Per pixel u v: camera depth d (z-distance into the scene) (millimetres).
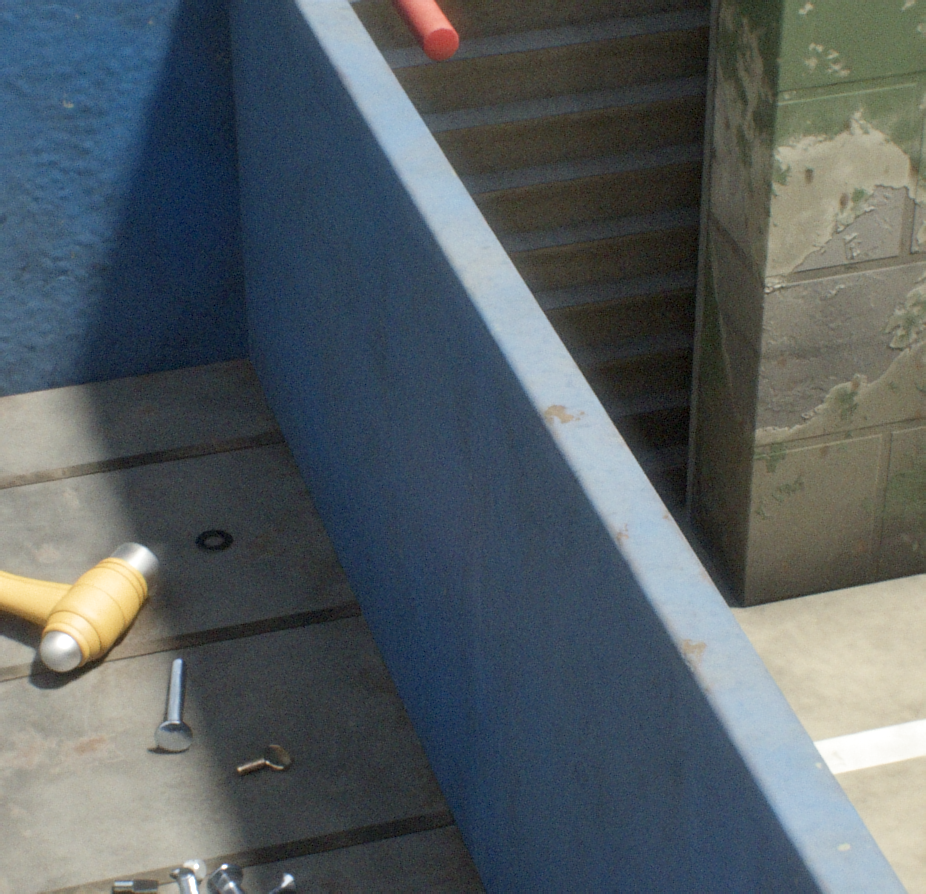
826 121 2596
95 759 1570
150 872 1490
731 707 1041
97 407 1875
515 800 1374
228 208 1863
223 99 1817
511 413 1256
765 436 2784
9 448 1834
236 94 1796
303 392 1743
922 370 2797
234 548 1739
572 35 2694
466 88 2702
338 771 1560
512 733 1357
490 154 2751
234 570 1720
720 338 2823
